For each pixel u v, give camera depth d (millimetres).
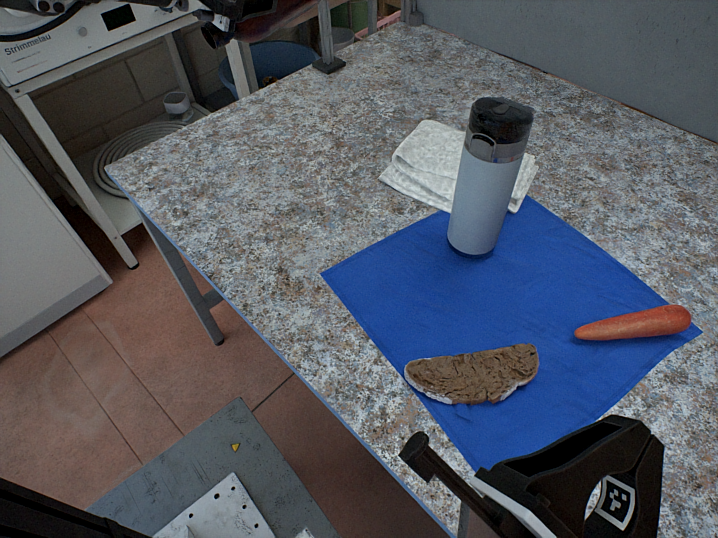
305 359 637
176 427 1294
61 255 1384
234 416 828
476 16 1128
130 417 1316
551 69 1071
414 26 1249
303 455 1237
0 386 1387
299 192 849
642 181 840
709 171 852
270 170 890
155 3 402
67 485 1205
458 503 519
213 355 1432
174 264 1128
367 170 882
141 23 1226
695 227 767
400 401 595
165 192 860
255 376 1384
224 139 956
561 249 745
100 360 1432
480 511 196
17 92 1112
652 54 903
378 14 2520
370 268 732
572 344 638
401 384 610
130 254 1612
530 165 831
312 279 723
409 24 1257
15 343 1422
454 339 648
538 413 579
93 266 1487
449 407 586
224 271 738
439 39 1199
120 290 1600
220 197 847
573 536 186
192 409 1325
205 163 909
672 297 682
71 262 1421
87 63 1194
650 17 868
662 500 514
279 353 649
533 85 1050
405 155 836
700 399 585
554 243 753
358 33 2188
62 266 1406
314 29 2449
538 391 597
